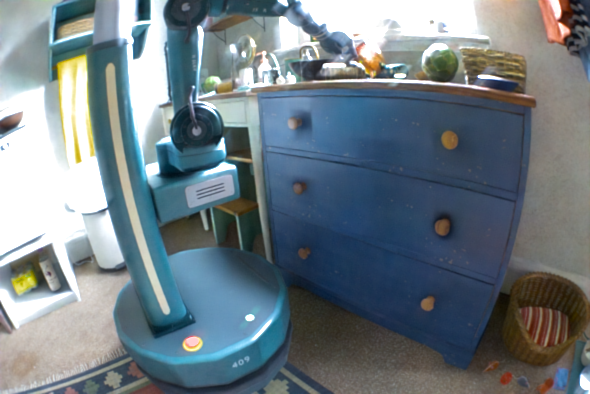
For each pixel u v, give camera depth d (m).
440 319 0.722
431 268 0.707
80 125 1.221
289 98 0.878
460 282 0.651
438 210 0.651
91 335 0.879
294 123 0.853
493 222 0.550
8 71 0.790
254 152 1.111
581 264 0.642
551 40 0.423
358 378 0.743
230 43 1.696
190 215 1.950
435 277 0.705
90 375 0.682
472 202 0.579
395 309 0.835
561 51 0.505
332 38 0.590
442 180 0.622
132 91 0.484
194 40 0.457
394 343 0.851
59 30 0.846
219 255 0.976
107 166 0.484
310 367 0.804
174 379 0.578
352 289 0.944
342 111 0.761
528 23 0.566
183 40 0.450
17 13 0.630
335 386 0.726
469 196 0.581
